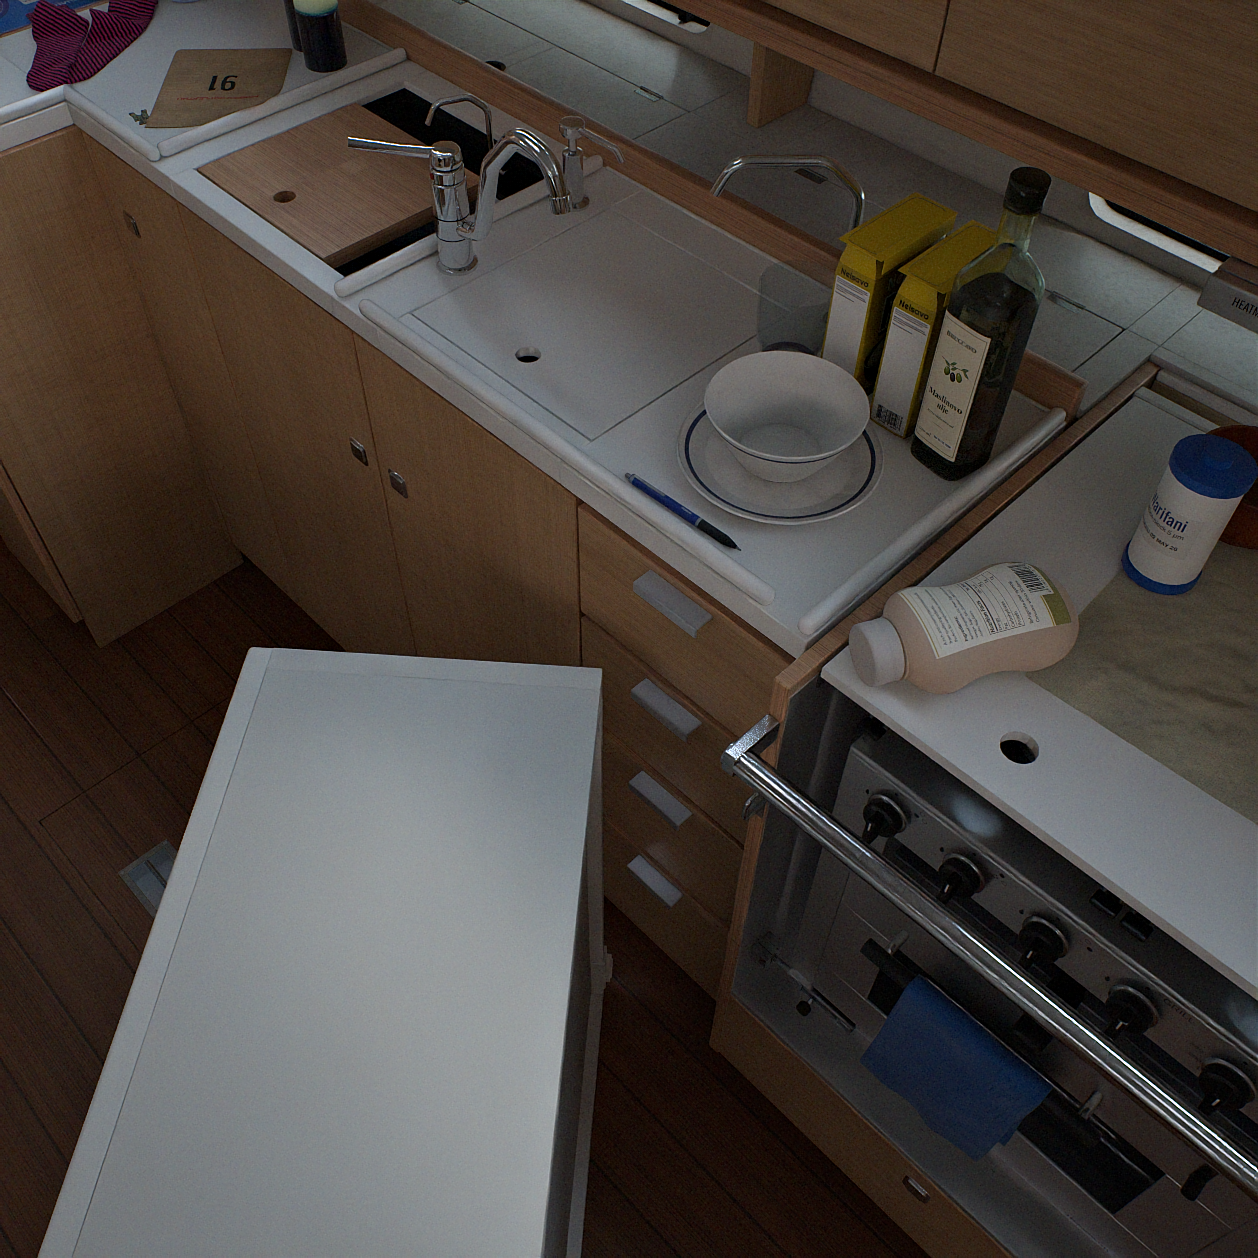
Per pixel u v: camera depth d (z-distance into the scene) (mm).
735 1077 1659
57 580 1977
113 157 1552
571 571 1245
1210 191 1053
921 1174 1318
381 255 1667
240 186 1436
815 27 1275
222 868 1014
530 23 1712
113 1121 881
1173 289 1315
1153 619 1016
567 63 1636
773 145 1502
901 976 1101
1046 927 948
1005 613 945
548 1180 859
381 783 1069
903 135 1497
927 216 1100
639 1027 1702
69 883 1835
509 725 1111
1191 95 1021
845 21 1228
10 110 1518
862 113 1524
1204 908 846
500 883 1008
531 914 990
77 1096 1631
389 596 1707
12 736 2006
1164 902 848
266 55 1648
